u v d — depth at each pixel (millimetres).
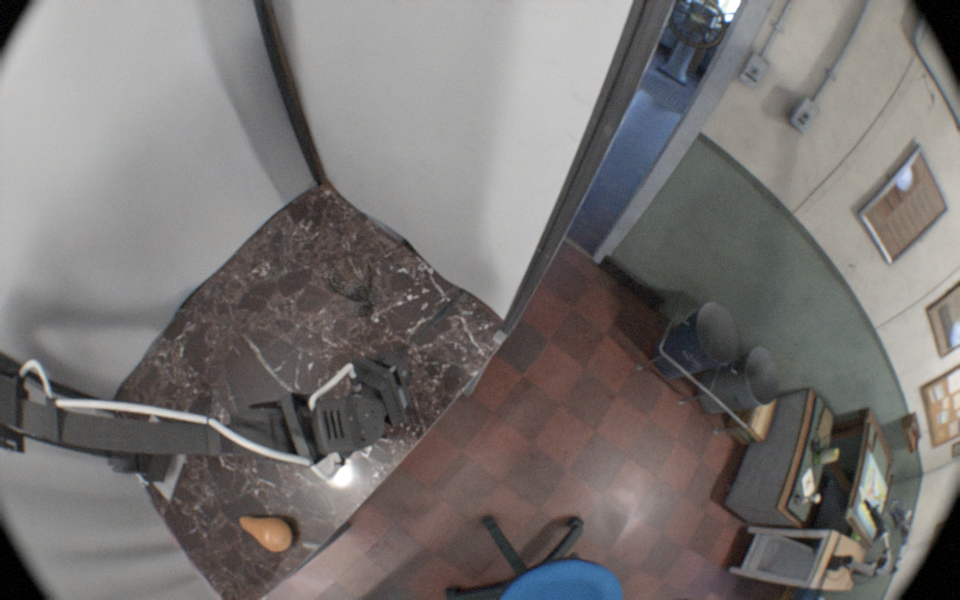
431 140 390
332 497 483
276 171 660
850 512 492
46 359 237
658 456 1361
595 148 228
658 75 3268
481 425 1404
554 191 328
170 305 574
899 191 334
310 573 998
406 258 707
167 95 322
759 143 759
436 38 261
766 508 907
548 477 1312
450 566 1099
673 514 1216
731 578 973
